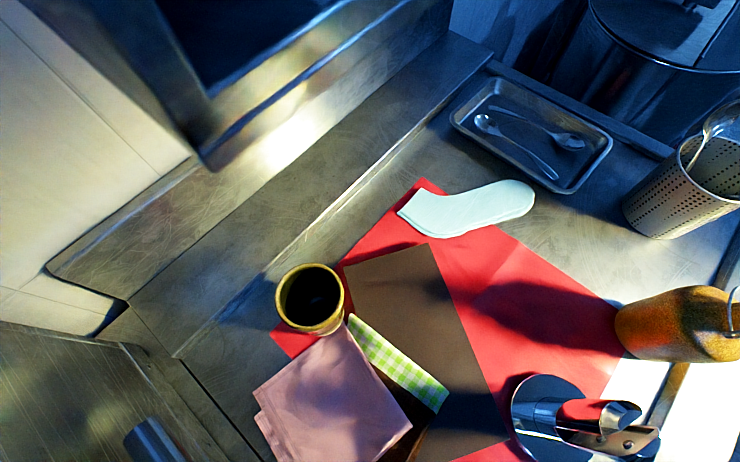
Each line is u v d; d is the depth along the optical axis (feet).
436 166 2.019
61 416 0.904
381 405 1.374
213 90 0.291
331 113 1.968
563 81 2.982
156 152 1.360
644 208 1.696
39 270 1.284
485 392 1.424
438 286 1.630
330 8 0.337
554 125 2.121
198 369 1.557
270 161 1.810
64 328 1.532
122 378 1.275
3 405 0.796
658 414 1.408
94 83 1.061
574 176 1.951
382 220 1.864
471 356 1.487
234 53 0.309
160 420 0.842
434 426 1.375
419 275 1.657
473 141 2.061
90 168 1.204
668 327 1.256
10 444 0.734
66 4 0.233
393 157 2.052
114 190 1.321
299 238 1.741
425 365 1.476
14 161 1.025
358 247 1.796
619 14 2.434
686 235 1.779
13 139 0.992
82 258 1.308
